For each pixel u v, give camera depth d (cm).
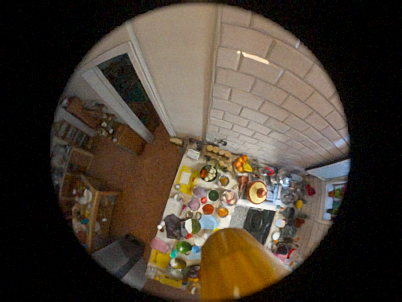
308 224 67.7
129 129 160.5
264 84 33.8
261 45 19.0
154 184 201.8
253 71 30.6
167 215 99.5
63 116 107.2
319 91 19.7
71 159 138.8
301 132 46.8
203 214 101.6
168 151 227.0
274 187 104.5
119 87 195.0
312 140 45.9
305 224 72.6
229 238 20.0
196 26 20.1
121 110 116.4
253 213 151.9
